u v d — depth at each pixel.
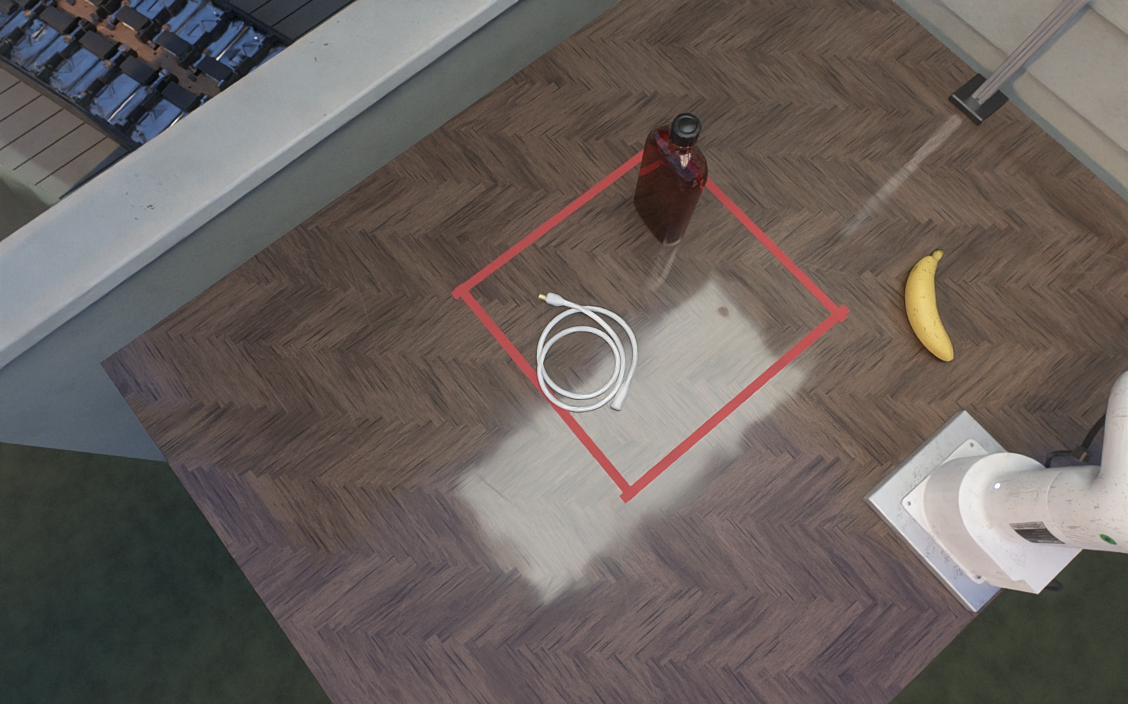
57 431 1.077
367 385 0.795
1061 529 0.561
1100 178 0.914
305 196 1.044
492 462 0.772
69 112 1.819
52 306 0.844
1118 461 0.507
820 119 0.881
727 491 0.762
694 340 0.807
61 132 1.810
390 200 0.855
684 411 0.785
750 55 0.907
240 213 0.972
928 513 0.723
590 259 0.834
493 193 0.857
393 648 0.722
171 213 0.875
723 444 0.775
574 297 0.821
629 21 0.921
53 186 1.770
